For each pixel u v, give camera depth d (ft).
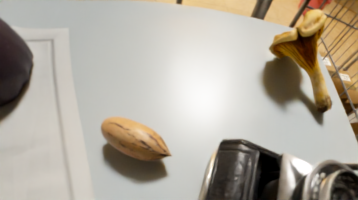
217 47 0.494
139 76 0.378
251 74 0.529
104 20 0.359
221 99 0.463
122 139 0.292
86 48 0.332
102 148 0.320
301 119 0.585
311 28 0.440
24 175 0.248
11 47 0.217
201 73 0.452
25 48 0.241
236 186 0.321
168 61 0.417
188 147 0.399
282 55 0.582
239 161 0.335
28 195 0.247
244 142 0.352
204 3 4.125
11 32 0.220
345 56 6.856
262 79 0.545
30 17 0.281
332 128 0.653
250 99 0.507
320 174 0.268
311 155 0.571
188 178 0.386
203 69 0.457
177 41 0.439
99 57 0.343
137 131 0.299
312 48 0.498
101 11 0.358
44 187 0.262
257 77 0.538
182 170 0.383
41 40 0.285
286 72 0.605
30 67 0.263
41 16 0.291
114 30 0.367
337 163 0.292
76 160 0.294
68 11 0.320
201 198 0.312
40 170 0.262
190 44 0.455
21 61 0.234
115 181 0.321
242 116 0.482
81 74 0.321
